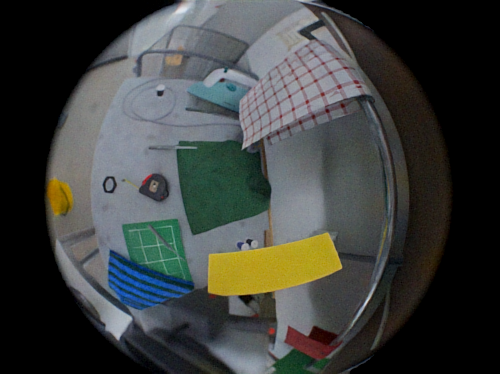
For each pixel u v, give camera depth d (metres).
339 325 0.190
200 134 0.354
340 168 0.275
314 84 0.143
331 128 0.275
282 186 0.459
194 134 0.342
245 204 0.408
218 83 0.294
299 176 0.393
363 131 0.199
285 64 0.174
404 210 0.123
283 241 0.467
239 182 0.417
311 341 0.132
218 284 0.129
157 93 0.237
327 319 0.246
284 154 0.436
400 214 0.133
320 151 0.319
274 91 0.219
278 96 0.215
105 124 0.149
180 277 0.277
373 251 0.188
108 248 0.158
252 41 0.420
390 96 0.069
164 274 0.250
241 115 0.335
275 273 0.132
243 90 0.355
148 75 0.711
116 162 0.196
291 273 0.128
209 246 0.350
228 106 0.378
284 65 0.177
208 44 0.399
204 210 0.331
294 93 0.183
